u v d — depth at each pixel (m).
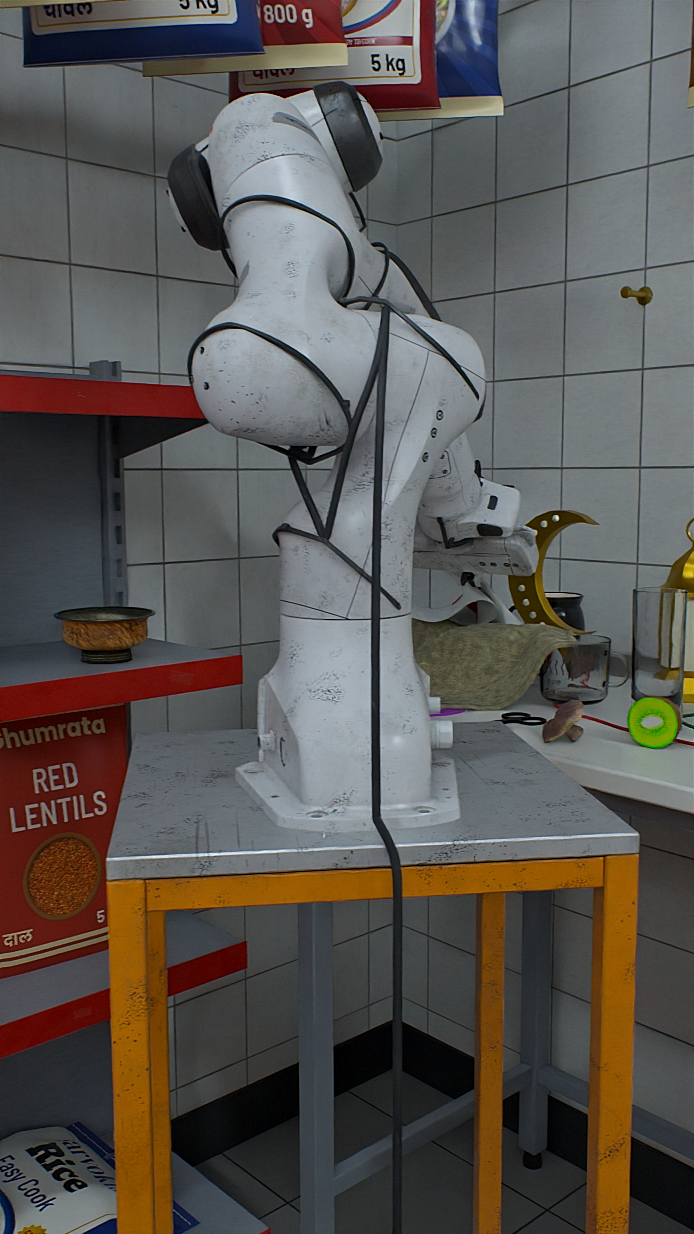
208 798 0.894
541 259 1.856
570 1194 1.876
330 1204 1.607
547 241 1.844
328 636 0.894
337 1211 1.835
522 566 1.471
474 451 1.999
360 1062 2.209
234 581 1.914
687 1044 1.775
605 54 1.734
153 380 1.774
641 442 1.745
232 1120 2.002
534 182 1.853
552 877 0.801
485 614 1.582
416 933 2.214
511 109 1.876
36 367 1.641
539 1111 1.929
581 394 1.820
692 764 1.134
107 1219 1.451
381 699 0.862
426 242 2.041
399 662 0.901
